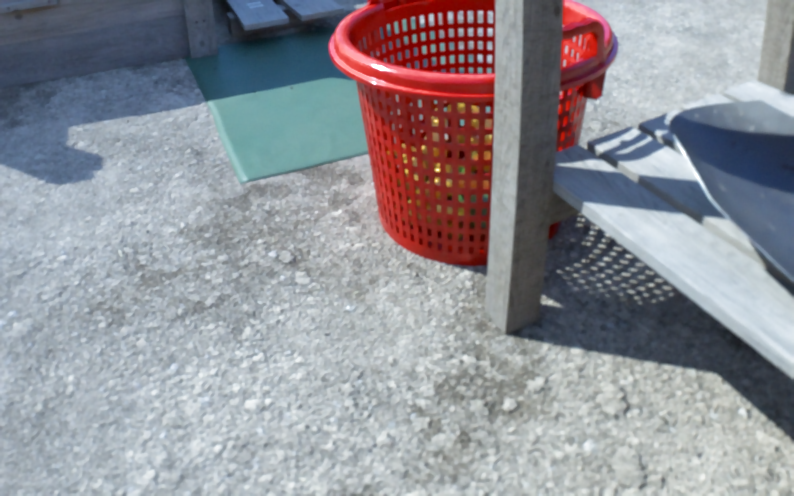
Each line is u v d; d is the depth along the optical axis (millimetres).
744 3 2111
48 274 1047
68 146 1530
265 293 988
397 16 1252
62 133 1603
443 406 736
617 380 729
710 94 1477
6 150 1520
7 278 1033
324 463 669
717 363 721
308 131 1531
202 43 2072
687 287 573
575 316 857
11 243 1137
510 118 771
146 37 2044
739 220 559
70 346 875
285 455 684
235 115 1646
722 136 698
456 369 795
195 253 1101
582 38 1087
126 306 967
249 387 796
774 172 640
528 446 658
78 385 799
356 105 1648
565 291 913
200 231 1167
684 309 826
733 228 637
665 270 604
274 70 1926
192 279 1031
